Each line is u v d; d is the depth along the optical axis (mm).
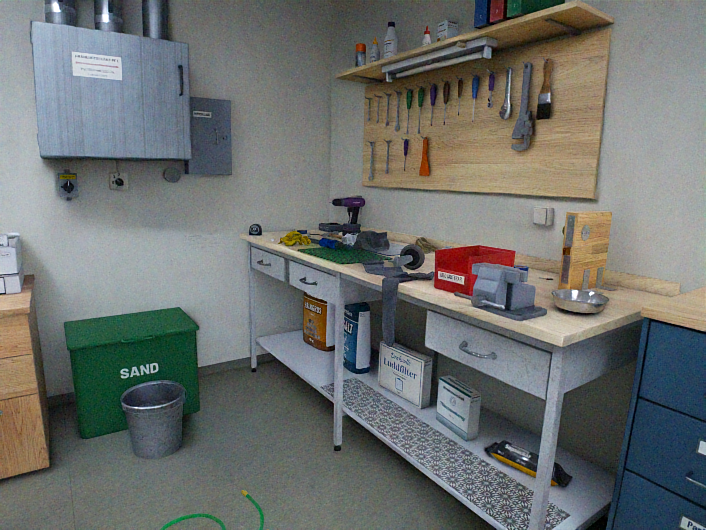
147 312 2515
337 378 2020
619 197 1549
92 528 1565
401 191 2513
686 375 1035
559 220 1747
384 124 2535
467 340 1365
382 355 2227
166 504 1707
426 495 1805
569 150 1655
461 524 1648
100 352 2079
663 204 1434
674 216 1410
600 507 1428
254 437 2187
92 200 2340
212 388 2682
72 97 1923
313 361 2572
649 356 1103
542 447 1167
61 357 2381
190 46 2474
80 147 1975
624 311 1253
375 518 1673
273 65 2759
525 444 1789
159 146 2161
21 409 1752
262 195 2870
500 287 1146
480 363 1330
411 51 2001
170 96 2148
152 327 2271
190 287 2714
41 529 1542
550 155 1721
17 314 1693
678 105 1368
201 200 2661
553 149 1708
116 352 2119
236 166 2743
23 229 2188
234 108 2673
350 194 2932
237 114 2690
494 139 1930
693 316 1021
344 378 2363
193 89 2525
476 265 1221
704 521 1019
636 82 1463
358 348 2376
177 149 2210
